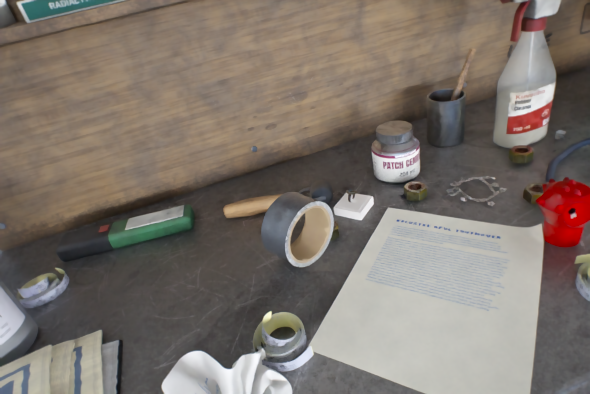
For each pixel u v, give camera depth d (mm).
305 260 550
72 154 701
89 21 498
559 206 462
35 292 595
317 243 576
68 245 664
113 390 446
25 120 654
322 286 523
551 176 610
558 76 941
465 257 518
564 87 885
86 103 668
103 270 640
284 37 713
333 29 732
